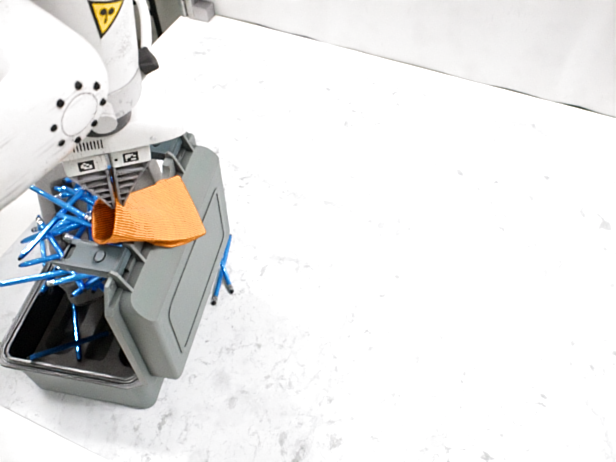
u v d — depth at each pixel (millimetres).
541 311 972
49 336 893
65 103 312
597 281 1006
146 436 856
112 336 912
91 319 904
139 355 697
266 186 1146
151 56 445
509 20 1195
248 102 1296
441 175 1158
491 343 938
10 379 912
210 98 1306
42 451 847
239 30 1464
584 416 866
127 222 594
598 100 1246
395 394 889
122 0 378
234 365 921
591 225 1079
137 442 851
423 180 1151
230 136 1232
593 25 1134
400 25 1310
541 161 1178
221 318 972
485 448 839
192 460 834
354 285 1007
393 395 888
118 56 406
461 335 947
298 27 1435
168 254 664
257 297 995
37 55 297
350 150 1203
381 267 1029
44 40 303
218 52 1407
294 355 930
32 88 293
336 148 1207
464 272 1020
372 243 1060
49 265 895
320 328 958
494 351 930
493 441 845
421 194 1129
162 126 505
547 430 854
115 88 426
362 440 848
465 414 870
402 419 866
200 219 693
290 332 955
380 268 1027
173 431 860
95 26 374
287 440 850
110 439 854
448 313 972
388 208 1109
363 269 1027
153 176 919
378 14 1312
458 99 1298
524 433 852
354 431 856
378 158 1188
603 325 955
